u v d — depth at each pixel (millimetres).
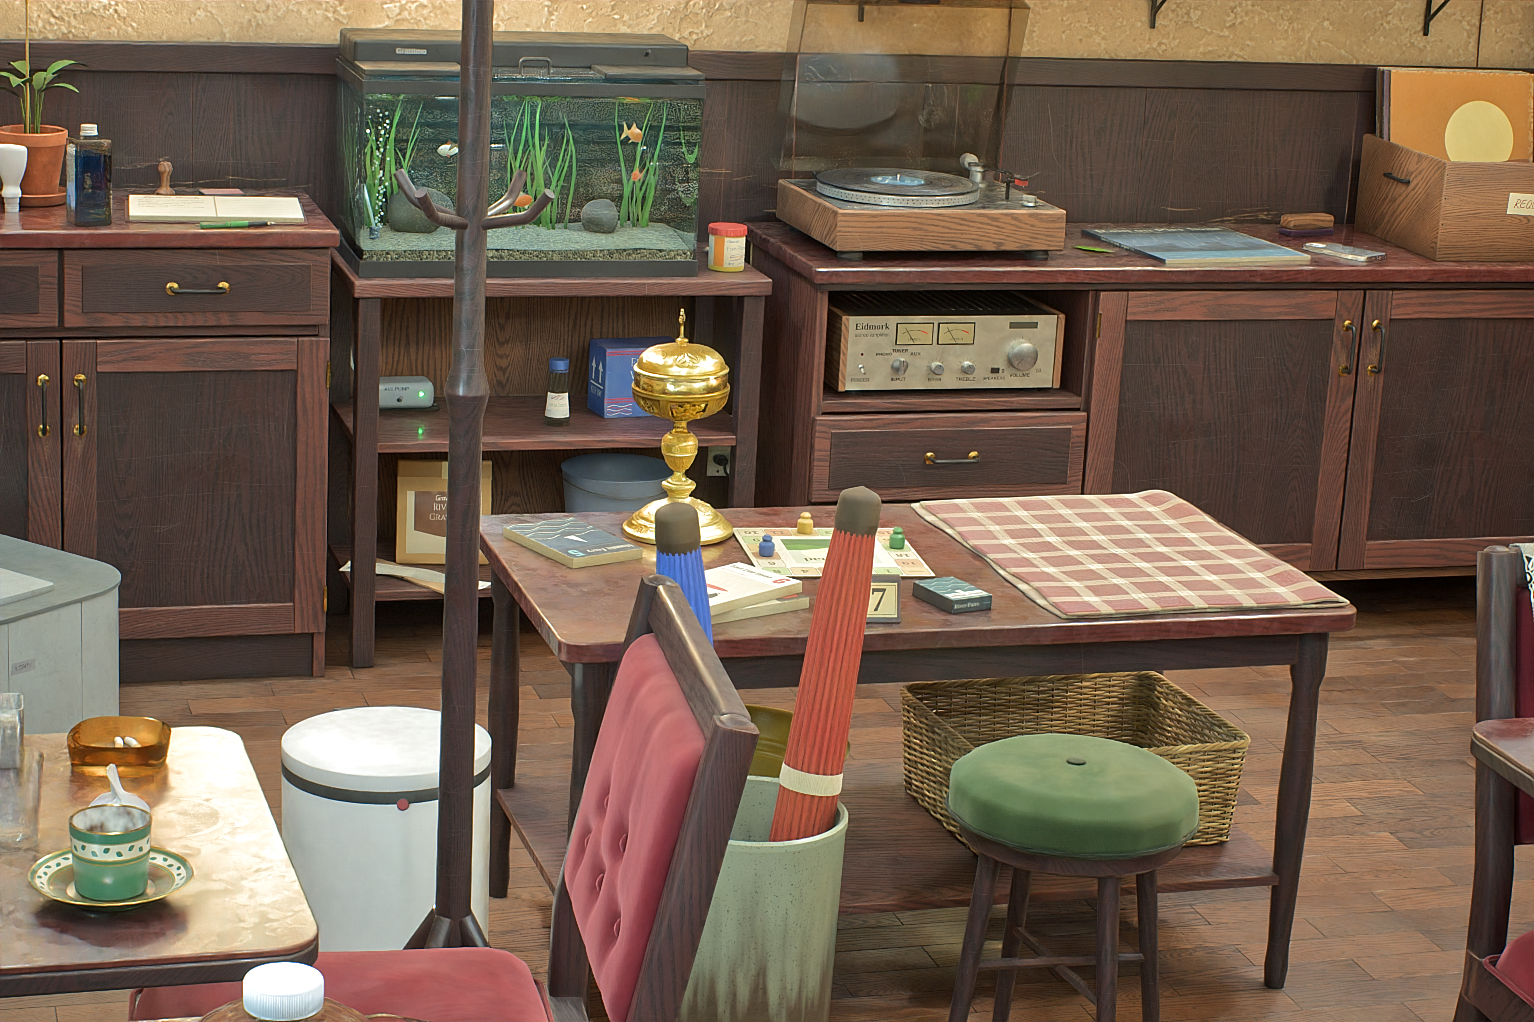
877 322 5385
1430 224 5691
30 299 4925
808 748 3572
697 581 3443
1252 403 5602
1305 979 4210
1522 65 6103
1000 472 5480
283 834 3698
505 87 5143
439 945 3483
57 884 2645
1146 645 3976
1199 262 5514
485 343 5595
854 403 5386
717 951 3525
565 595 3890
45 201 5099
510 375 5625
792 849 3493
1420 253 5732
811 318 5351
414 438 5277
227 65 5337
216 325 5030
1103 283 5441
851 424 5374
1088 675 4444
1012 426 5466
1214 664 4013
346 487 5557
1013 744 3775
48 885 2635
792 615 3858
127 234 4931
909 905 3974
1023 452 5482
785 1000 3551
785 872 3500
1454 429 5743
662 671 2971
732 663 3810
